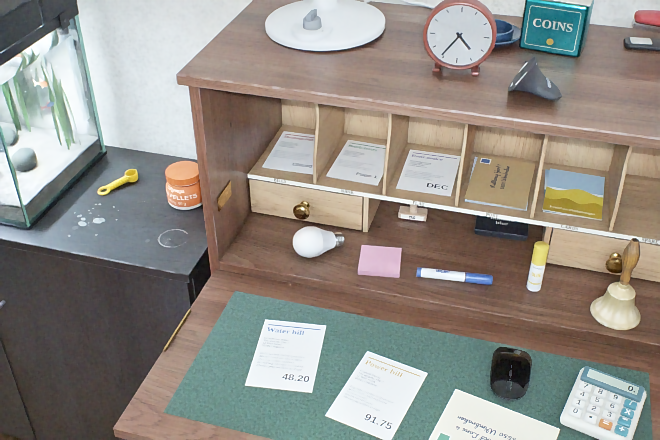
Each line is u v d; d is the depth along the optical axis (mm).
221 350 1252
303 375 1207
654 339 1272
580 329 1292
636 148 1474
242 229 1519
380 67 1224
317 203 1501
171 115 1773
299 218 1495
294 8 1352
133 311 1560
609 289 1293
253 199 1541
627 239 1357
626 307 1283
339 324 1301
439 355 1243
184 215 1600
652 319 1311
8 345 1755
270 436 1114
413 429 1124
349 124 1624
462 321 1307
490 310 1329
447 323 1304
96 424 1840
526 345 1262
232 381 1199
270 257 1448
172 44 1663
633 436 1113
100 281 1536
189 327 1296
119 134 1849
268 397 1173
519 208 1409
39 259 1550
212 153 1323
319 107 1414
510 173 1503
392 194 1452
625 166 1305
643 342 1269
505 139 1541
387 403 1162
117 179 1711
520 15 1415
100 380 1731
